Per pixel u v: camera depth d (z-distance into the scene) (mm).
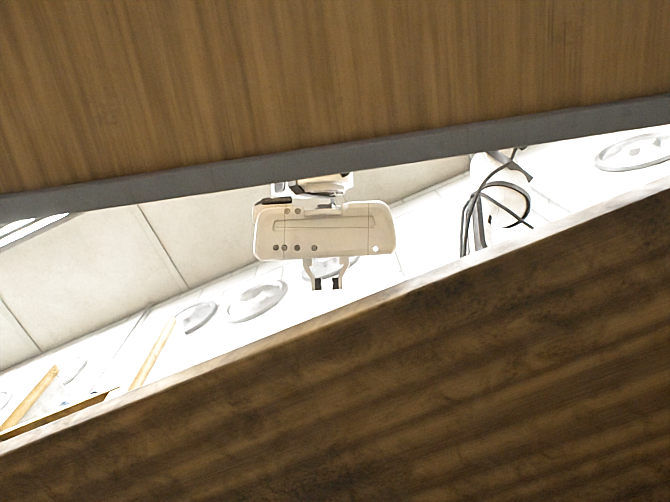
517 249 548
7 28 512
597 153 2426
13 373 3426
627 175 2144
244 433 637
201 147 558
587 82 535
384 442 643
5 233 3188
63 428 637
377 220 683
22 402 1630
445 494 676
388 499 679
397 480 667
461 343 590
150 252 3288
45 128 549
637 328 583
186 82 532
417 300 569
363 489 672
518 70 530
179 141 555
